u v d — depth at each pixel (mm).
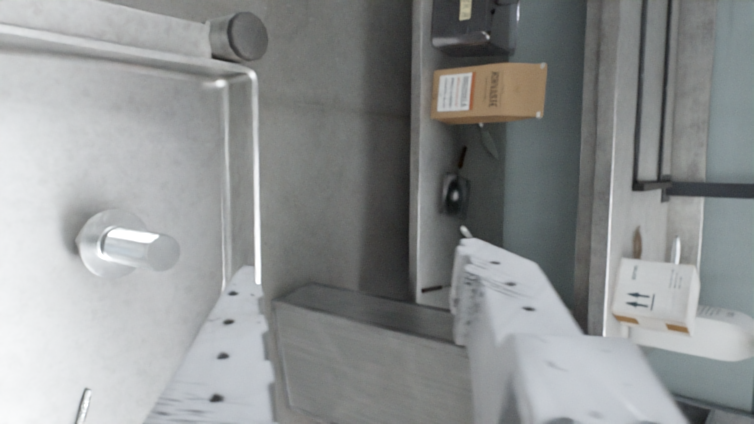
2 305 231
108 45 233
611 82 1165
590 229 1252
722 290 1581
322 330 1364
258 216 302
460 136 1687
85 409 257
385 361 1250
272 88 1427
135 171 272
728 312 1312
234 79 302
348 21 1633
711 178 1578
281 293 1500
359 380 1322
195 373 82
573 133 1816
